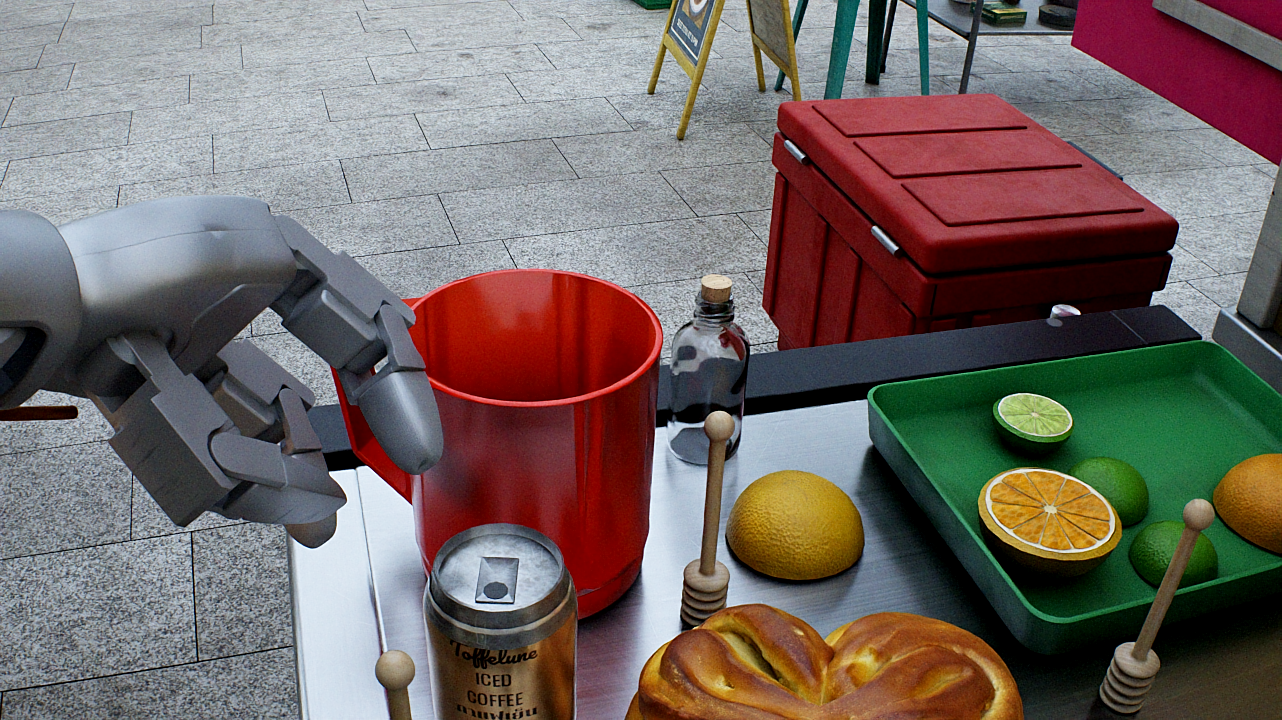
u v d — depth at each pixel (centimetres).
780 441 63.6
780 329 229.3
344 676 47.9
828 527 54.0
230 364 40.7
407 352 39.5
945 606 52.9
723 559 55.3
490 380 55.1
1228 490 57.9
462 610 37.7
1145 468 61.8
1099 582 53.9
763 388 68.7
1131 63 97.4
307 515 37.8
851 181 187.8
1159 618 45.1
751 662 45.1
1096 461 58.9
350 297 38.7
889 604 53.0
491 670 38.2
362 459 53.4
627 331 52.0
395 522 56.5
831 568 54.0
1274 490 55.9
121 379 33.9
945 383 64.3
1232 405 67.1
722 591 50.6
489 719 39.6
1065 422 61.8
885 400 63.6
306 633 49.8
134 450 33.8
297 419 42.0
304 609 51.1
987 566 51.8
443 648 38.6
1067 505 54.0
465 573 39.2
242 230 35.7
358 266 40.0
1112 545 51.8
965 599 53.4
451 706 40.0
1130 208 178.6
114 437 33.8
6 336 28.8
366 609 51.3
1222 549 56.1
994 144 198.5
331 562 53.8
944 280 169.6
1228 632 51.5
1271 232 82.1
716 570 50.8
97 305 31.8
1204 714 47.2
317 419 64.1
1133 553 55.0
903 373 70.7
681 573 54.3
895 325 179.5
